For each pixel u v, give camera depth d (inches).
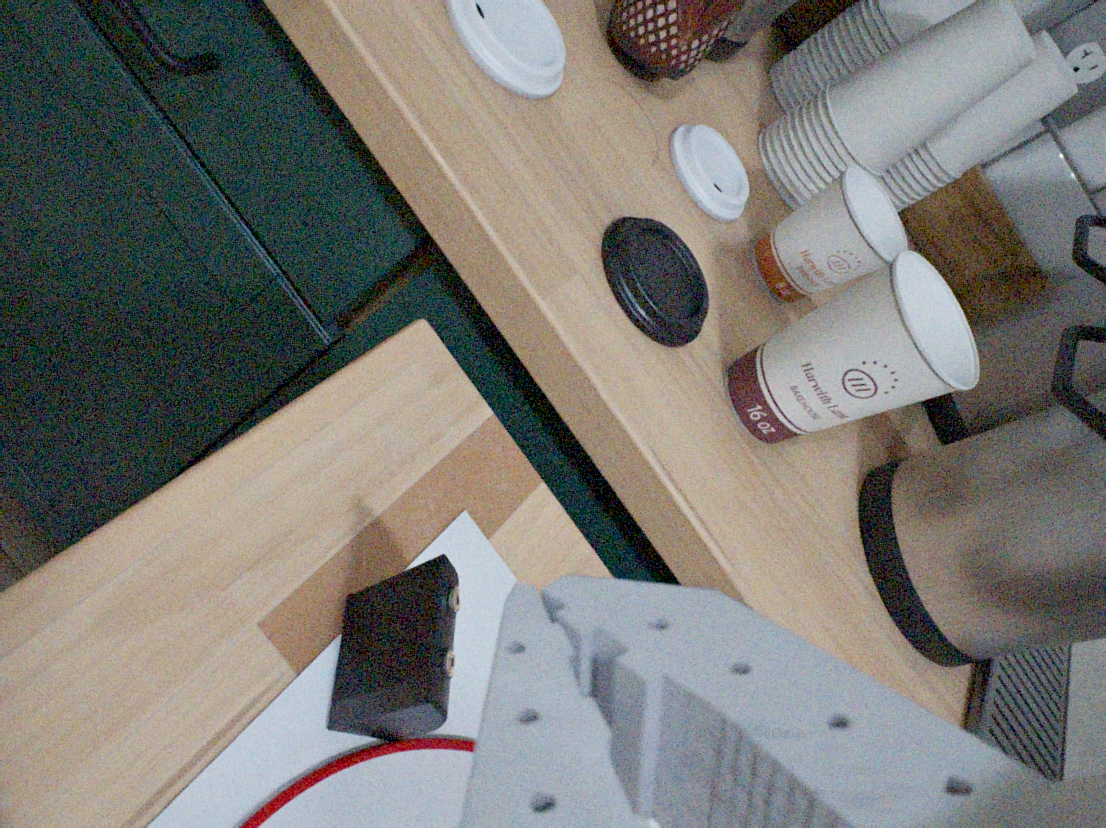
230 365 27.32
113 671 11.06
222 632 12.13
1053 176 34.66
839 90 28.46
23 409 36.11
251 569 12.73
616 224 22.15
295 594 13.04
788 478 23.74
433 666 11.03
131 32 22.49
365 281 22.64
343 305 23.49
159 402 30.41
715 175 26.49
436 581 11.63
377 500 14.61
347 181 21.31
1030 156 34.72
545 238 20.38
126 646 11.26
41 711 10.40
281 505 13.41
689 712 3.15
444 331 22.33
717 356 23.59
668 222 24.45
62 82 25.00
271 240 23.65
